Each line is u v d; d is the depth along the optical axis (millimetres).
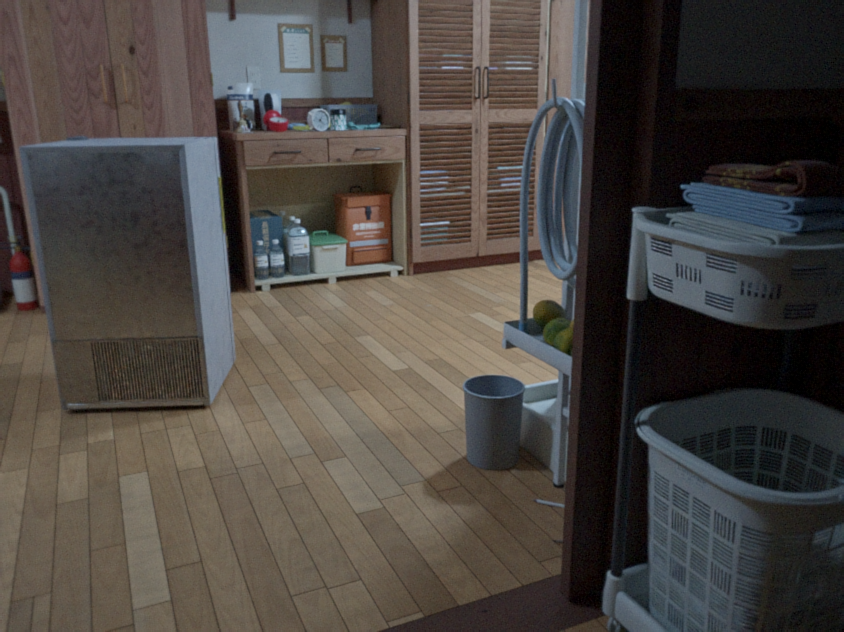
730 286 990
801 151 1347
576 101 1466
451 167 4128
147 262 2272
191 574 1580
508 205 4357
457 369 2758
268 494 1898
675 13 1153
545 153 1593
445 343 3053
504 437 1978
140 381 2377
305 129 4002
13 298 3824
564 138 1596
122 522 1778
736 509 1084
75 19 3263
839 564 1123
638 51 1206
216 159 2601
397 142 3978
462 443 2167
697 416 1360
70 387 2369
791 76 1300
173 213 2235
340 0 4187
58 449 2156
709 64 1218
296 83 4203
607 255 1287
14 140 3284
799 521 1047
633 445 1357
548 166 1619
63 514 1816
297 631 1408
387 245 4299
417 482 1951
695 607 1211
